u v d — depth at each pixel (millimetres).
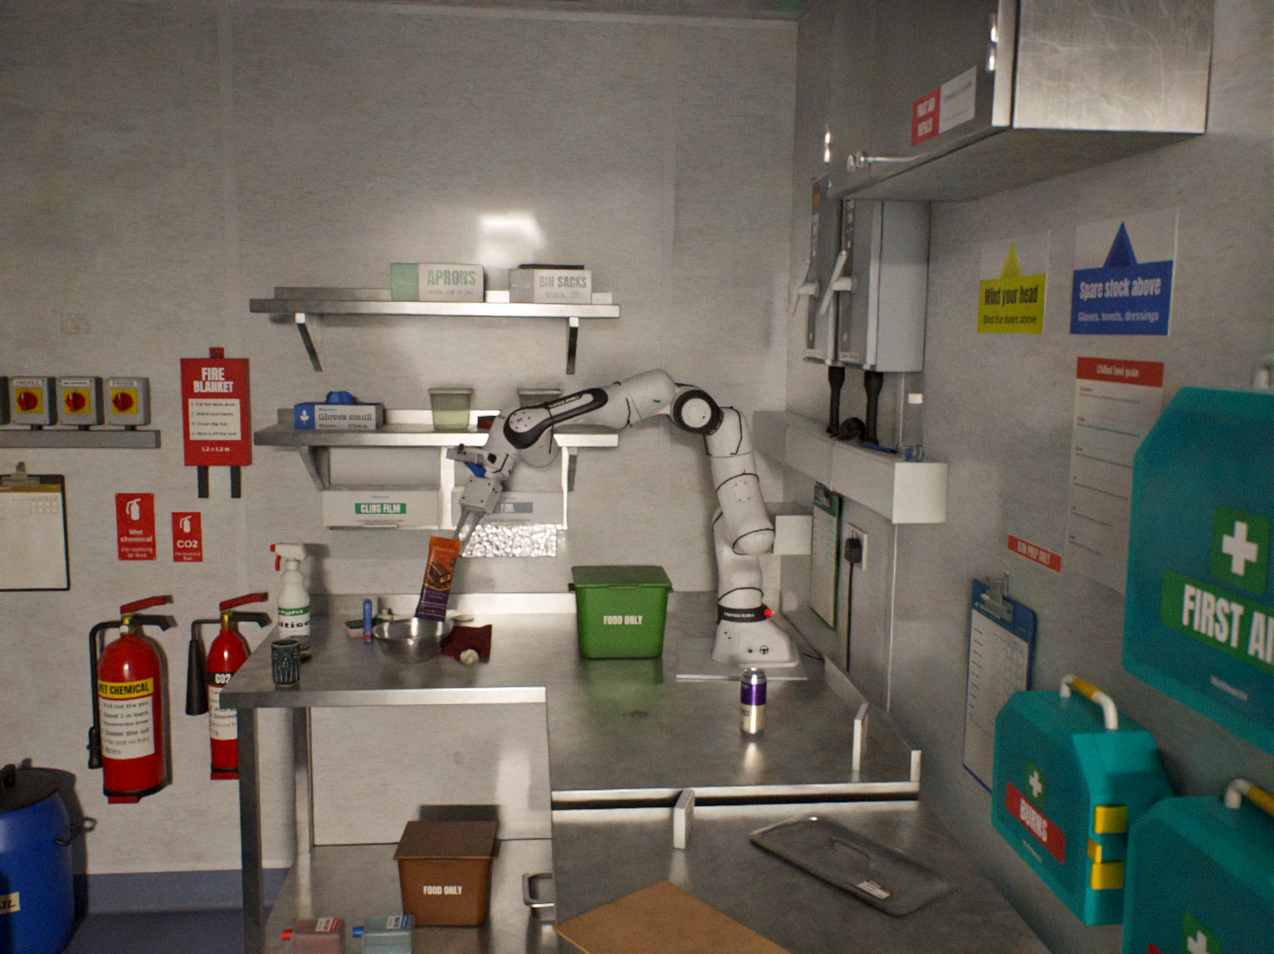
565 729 2272
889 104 1560
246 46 2980
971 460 1890
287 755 3247
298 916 2870
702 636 3019
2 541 3080
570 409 2600
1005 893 1754
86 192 2990
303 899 2955
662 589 2776
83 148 2975
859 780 2034
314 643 2901
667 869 1744
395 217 3076
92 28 2938
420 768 3291
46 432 3014
